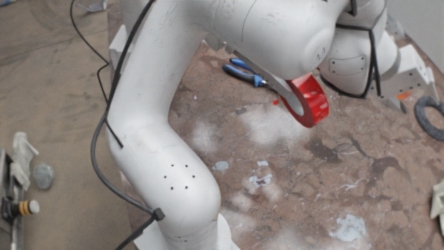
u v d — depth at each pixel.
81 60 2.109
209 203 0.313
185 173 0.314
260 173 0.636
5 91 1.936
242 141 0.681
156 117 0.363
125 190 0.606
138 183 0.327
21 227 1.216
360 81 0.369
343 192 0.609
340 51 0.326
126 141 0.341
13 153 1.335
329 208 0.589
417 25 0.909
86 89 1.937
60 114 1.811
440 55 0.843
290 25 0.220
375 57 0.302
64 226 1.392
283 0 0.222
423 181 0.620
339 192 0.609
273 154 0.663
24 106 1.850
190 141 0.679
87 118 1.795
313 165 0.648
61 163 1.606
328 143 0.681
